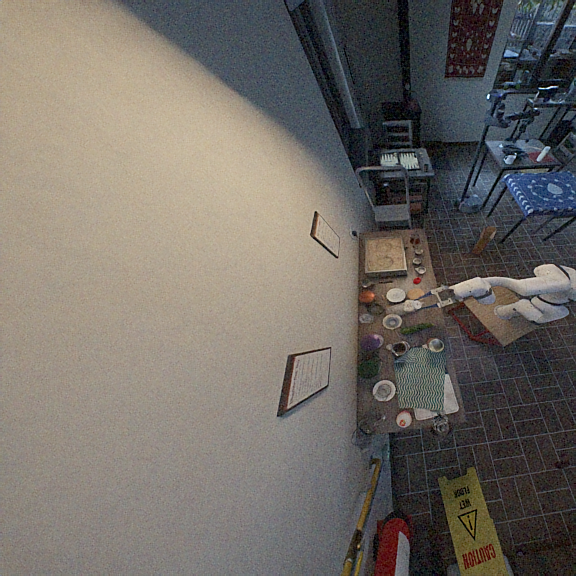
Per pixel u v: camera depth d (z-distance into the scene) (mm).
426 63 2440
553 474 1337
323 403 590
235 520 297
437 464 1350
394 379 876
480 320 1142
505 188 2090
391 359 918
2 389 148
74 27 209
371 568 758
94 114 214
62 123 192
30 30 182
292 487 419
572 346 1780
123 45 248
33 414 158
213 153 350
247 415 341
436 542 1117
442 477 1311
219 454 288
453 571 1095
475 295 654
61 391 171
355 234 1160
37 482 155
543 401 1555
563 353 1747
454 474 1326
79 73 208
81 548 170
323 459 547
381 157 2101
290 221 558
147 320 232
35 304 165
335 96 1774
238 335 346
